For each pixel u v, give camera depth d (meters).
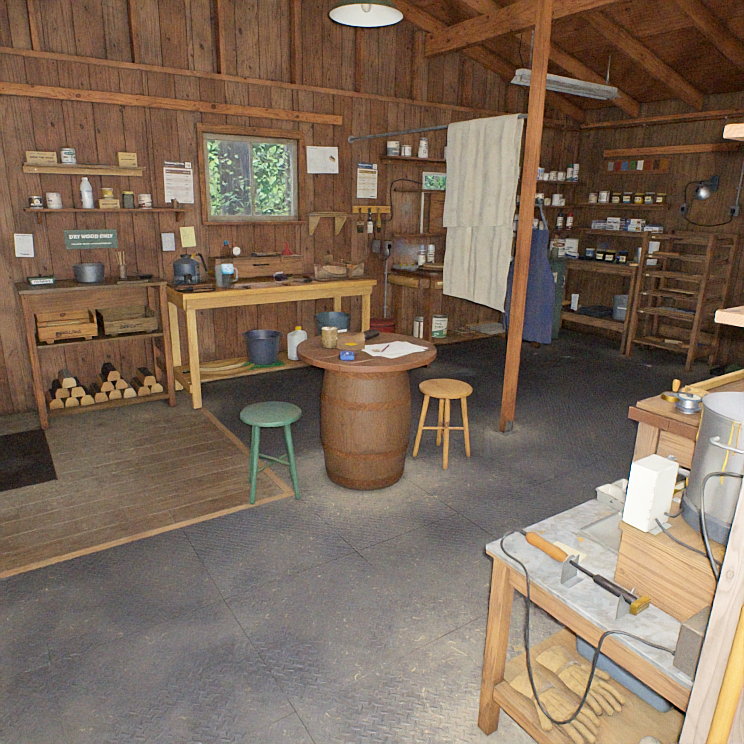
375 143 5.049
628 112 5.775
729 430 1.180
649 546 1.281
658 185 5.794
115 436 3.672
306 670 1.882
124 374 4.368
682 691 1.124
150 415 4.033
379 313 5.548
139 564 2.406
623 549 1.340
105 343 4.234
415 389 4.693
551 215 6.532
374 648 1.981
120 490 3.004
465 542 2.608
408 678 1.858
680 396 1.772
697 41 4.410
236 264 4.370
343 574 2.370
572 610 1.302
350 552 2.519
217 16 4.101
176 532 2.641
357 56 4.803
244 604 2.183
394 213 5.348
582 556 1.471
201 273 4.496
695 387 1.926
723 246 5.337
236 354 4.835
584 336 6.662
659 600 1.280
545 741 1.457
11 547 2.499
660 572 1.268
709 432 1.231
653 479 1.242
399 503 2.933
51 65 3.620
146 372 4.203
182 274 4.148
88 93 3.754
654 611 1.278
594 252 6.528
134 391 4.092
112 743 1.612
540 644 1.756
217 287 4.189
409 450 3.553
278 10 4.391
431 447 3.602
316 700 1.769
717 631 0.786
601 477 3.248
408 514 2.832
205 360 4.698
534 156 3.345
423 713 1.731
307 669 1.886
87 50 3.781
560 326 7.029
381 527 2.715
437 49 4.931
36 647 1.950
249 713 1.719
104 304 4.141
